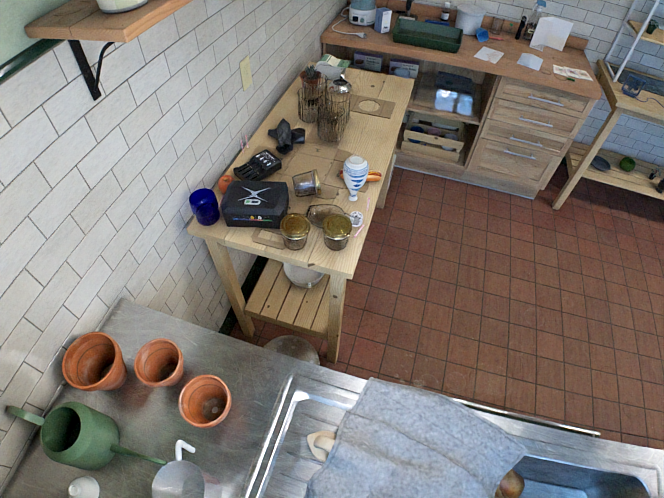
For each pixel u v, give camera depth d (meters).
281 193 1.146
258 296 1.672
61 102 0.648
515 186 2.496
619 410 1.630
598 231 2.358
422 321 1.942
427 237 2.291
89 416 0.671
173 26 0.894
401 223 2.357
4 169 0.567
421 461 0.733
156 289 1.144
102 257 0.876
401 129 2.697
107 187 0.836
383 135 1.475
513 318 1.955
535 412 1.644
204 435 0.772
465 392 1.709
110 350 0.824
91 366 0.812
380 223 2.355
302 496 0.708
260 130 1.480
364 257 2.188
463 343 1.865
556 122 1.999
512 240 2.292
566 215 2.441
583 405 1.654
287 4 1.507
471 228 2.345
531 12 2.060
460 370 1.776
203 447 0.756
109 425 0.730
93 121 0.741
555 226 2.375
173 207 1.128
